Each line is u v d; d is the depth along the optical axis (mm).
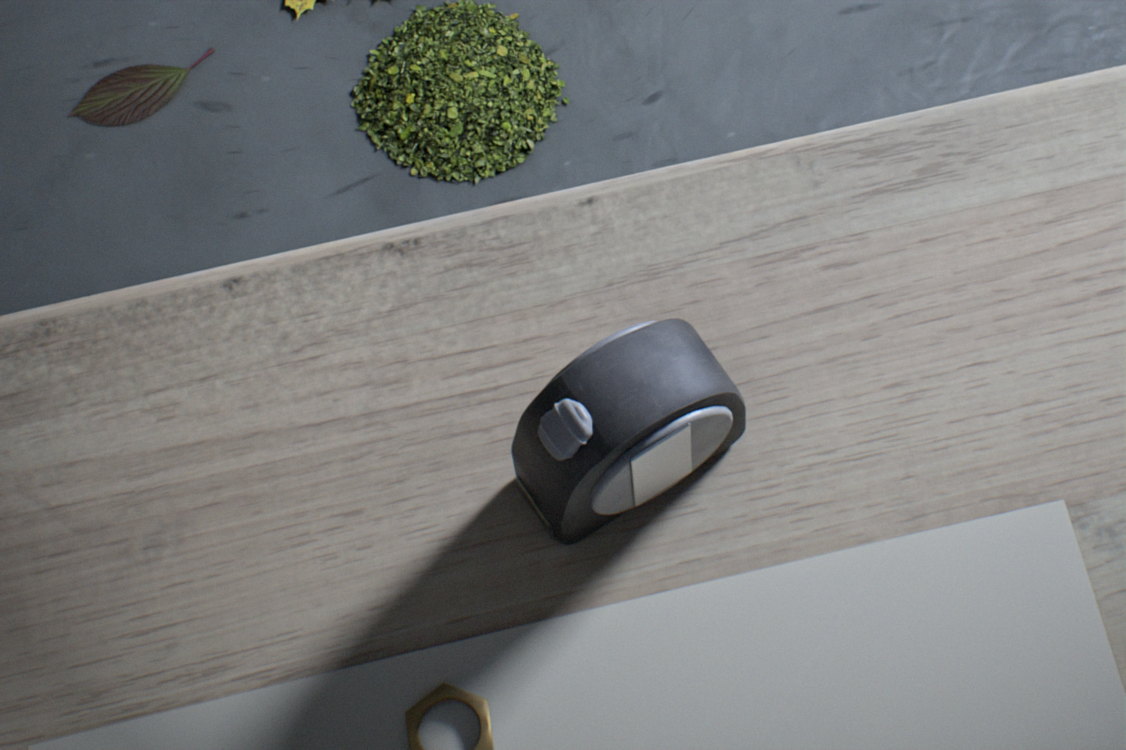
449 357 1041
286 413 1034
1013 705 986
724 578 1004
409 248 1058
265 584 1009
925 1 2078
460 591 1007
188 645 1002
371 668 995
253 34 2077
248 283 1054
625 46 2068
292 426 1032
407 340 1044
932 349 1039
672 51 2066
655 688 990
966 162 1067
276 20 2081
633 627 998
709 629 998
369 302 1050
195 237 2016
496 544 1013
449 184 2028
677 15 2077
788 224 1059
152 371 1041
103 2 2089
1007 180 1064
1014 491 1018
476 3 2084
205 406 1035
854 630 997
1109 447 1023
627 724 985
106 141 2046
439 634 1001
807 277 1050
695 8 2079
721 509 1017
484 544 1013
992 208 1060
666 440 964
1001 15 2072
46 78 2066
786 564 1006
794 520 1015
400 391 1036
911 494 1018
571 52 2067
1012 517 1011
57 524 1019
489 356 1041
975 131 1072
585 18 2077
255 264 1057
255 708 990
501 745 983
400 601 1006
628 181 1067
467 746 983
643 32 2072
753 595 1002
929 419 1028
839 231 1057
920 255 1053
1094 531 1011
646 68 2061
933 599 1000
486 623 1002
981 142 1070
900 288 1048
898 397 1032
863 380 1035
